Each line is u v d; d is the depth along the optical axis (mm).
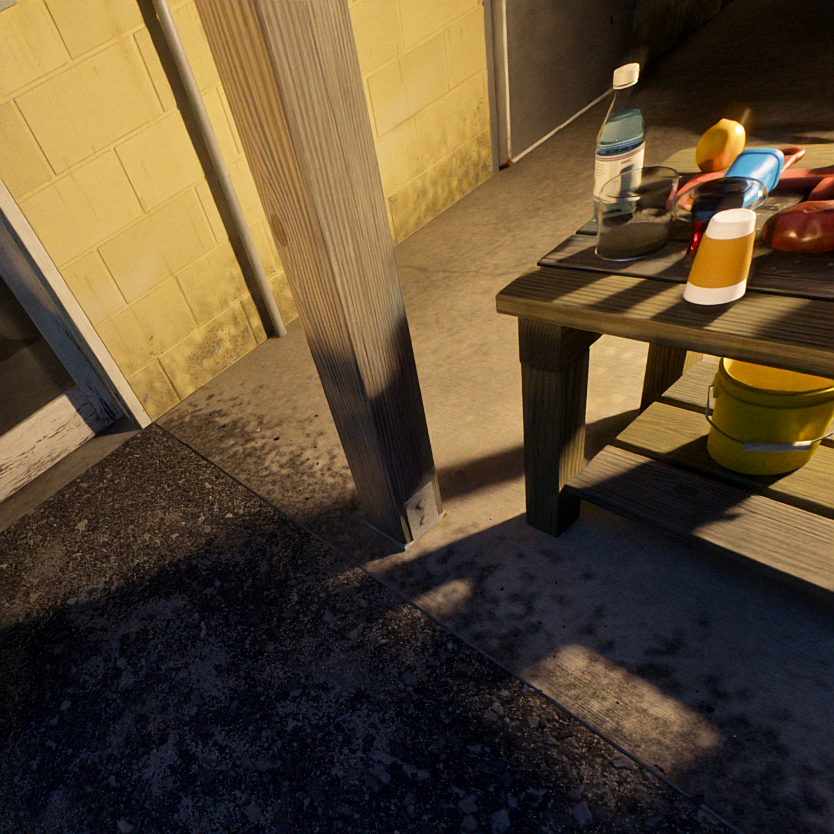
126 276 1914
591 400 1496
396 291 987
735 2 3009
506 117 2468
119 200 1795
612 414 1440
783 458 977
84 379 2159
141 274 1939
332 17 718
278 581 1459
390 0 1991
